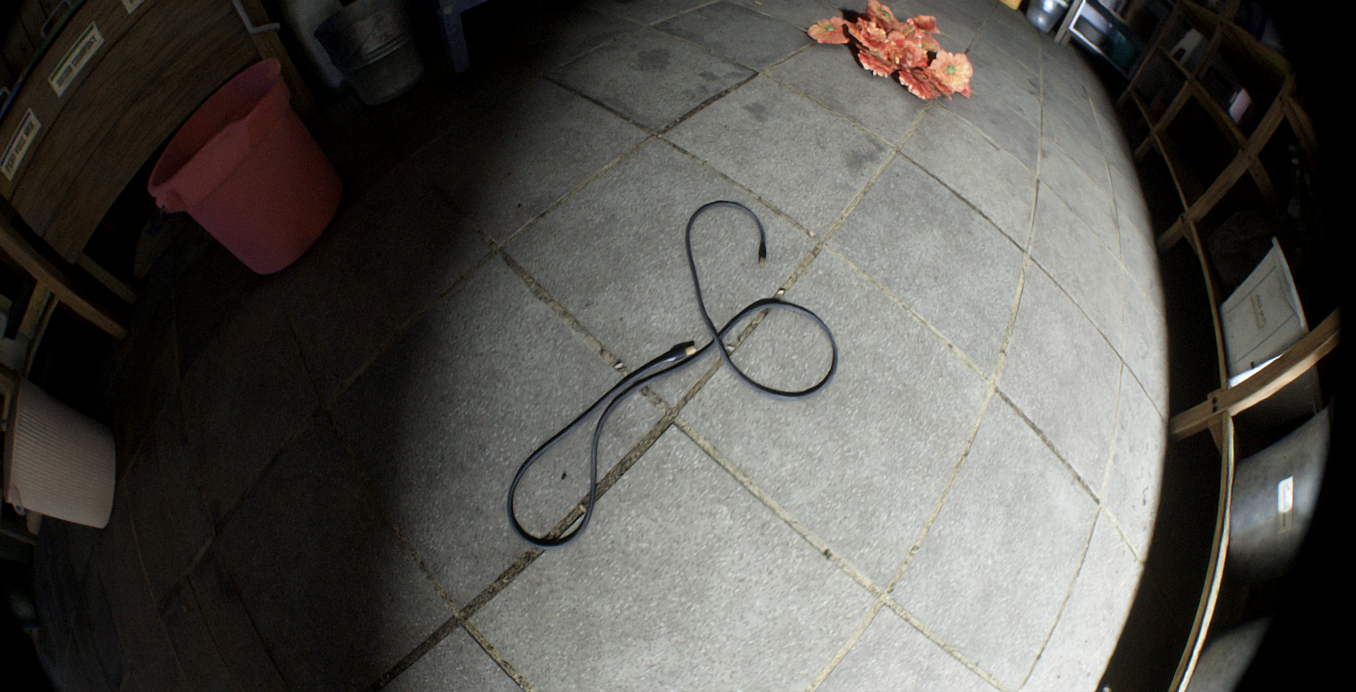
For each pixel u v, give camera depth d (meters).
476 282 0.560
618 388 0.481
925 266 0.564
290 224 0.539
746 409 0.474
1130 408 0.420
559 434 0.463
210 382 0.482
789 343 0.511
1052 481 0.392
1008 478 0.406
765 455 0.448
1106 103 1.106
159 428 0.431
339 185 0.648
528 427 0.466
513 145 0.695
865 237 0.589
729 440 0.457
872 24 0.788
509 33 0.938
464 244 0.592
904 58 0.798
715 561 0.395
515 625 0.360
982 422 0.447
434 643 0.343
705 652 0.347
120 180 0.404
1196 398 0.390
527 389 0.488
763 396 0.480
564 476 0.437
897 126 0.734
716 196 0.626
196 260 0.621
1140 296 0.537
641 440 0.459
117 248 0.533
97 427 0.352
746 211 0.606
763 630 0.356
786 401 0.476
